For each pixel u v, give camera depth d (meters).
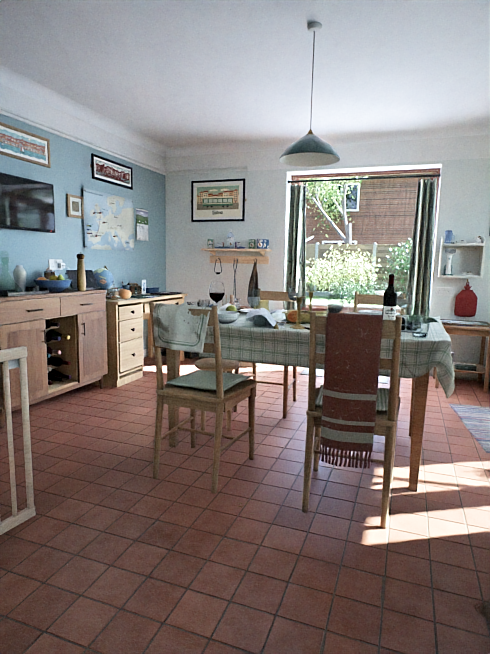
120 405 3.370
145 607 1.409
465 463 2.496
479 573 1.598
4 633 1.300
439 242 4.290
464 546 1.751
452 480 2.293
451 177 4.182
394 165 4.338
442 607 1.435
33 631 1.309
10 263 3.273
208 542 1.743
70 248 3.839
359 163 4.448
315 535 1.802
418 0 2.170
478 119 3.887
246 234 4.956
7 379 1.640
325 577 1.561
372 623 1.364
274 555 1.673
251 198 4.881
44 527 1.818
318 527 1.858
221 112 3.846
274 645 1.278
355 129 4.246
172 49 2.724
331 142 4.509
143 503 2.013
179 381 2.266
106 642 1.277
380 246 14.861
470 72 2.957
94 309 3.567
